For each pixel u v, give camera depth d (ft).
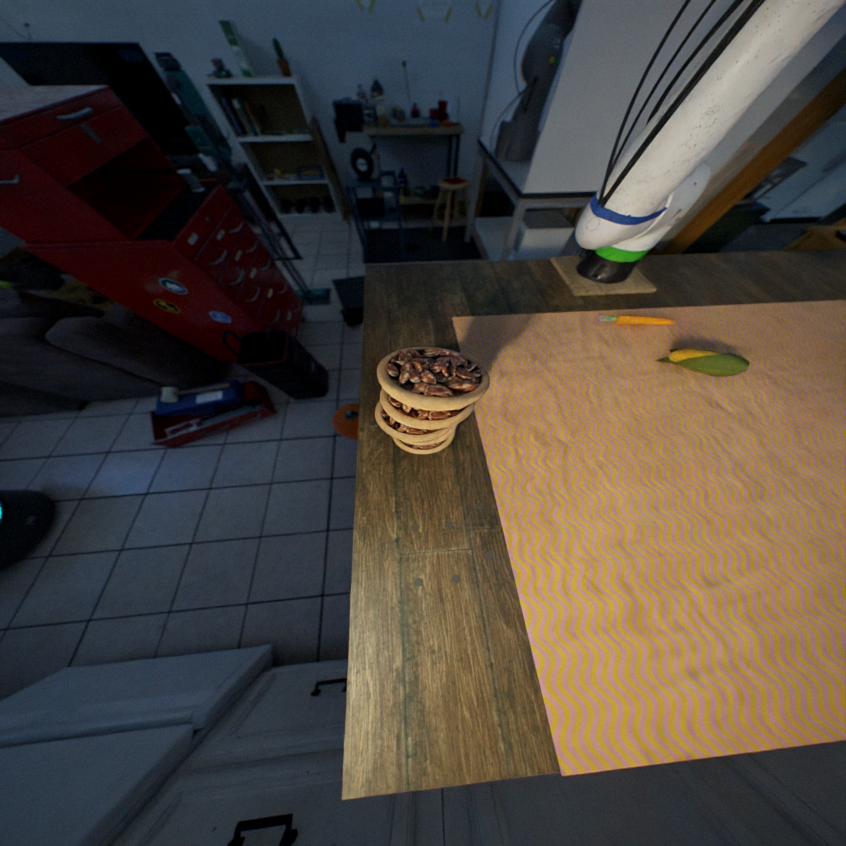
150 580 3.188
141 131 2.658
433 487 1.273
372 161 5.043
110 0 4.756
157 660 2.658
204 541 3.423
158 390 4.206
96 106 2.268
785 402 1.554
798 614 1.012
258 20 5.082
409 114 6.557
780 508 1.226
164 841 1.311
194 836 1.320
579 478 1.297
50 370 3.349
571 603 1.026
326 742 1.746
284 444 4.177
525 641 0.967
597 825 1.236
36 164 1.834
